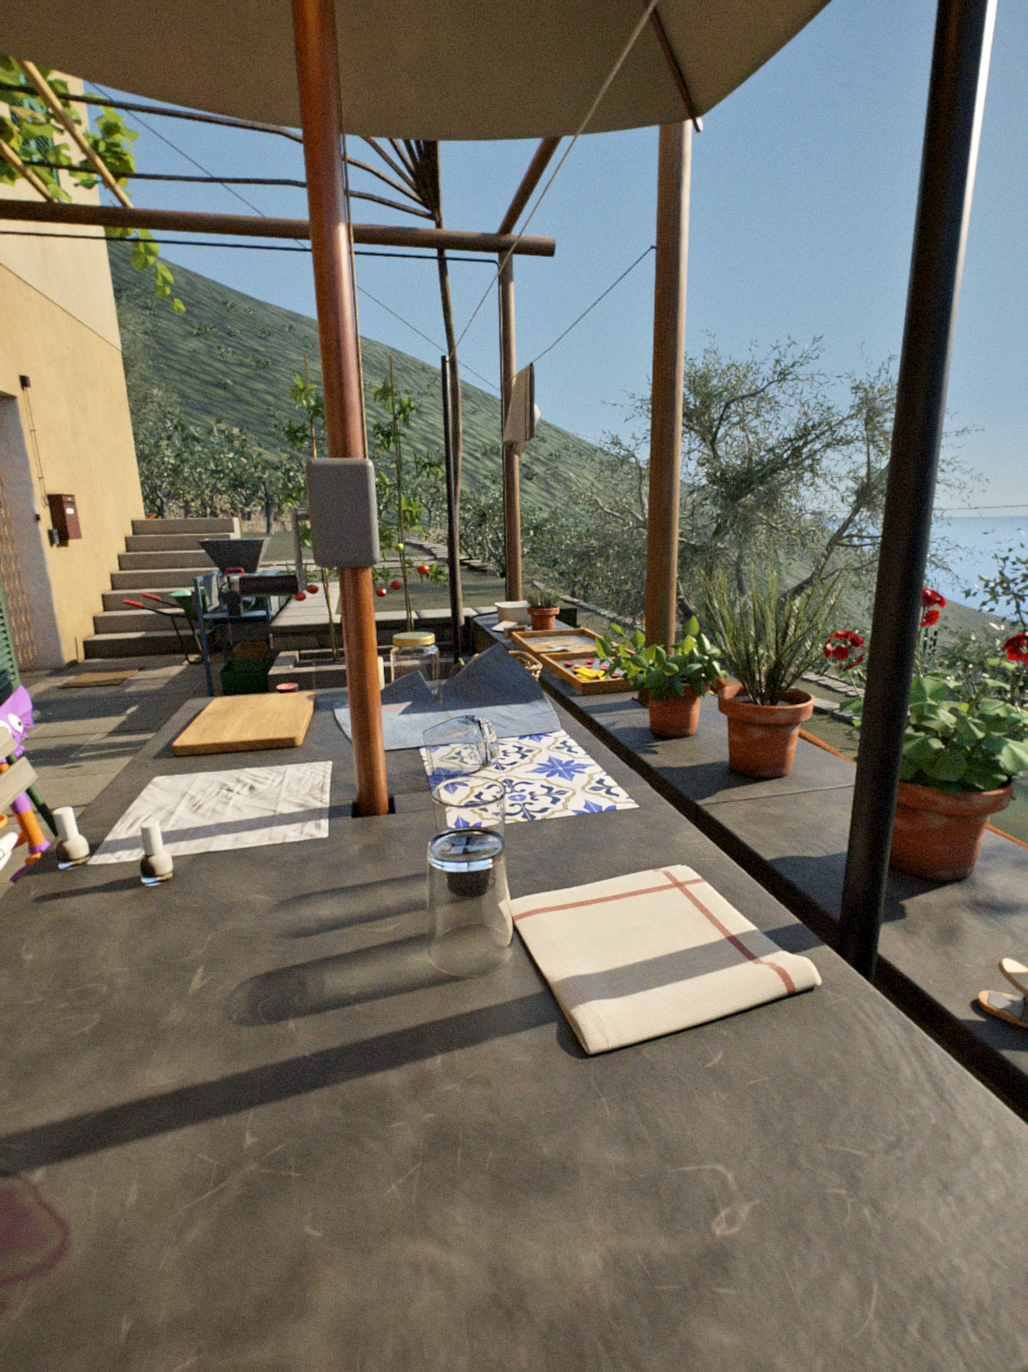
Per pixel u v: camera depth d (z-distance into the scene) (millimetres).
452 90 1304
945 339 470
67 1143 397
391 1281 322
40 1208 359
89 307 6434
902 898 982
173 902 651
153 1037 479
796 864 1084
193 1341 299
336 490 736
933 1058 446
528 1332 300
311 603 4749
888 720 538
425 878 685
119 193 2923
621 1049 460
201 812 852
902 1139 389
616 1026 467
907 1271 321
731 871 686
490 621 3731
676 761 1549
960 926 913
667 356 1780
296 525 757
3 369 4723
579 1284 319
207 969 552
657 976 526
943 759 941
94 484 6245
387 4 1154
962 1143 385
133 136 2665
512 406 3176
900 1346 292
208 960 563
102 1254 336
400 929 601
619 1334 299
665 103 1505
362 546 756
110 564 6493
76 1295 318
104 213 2982
